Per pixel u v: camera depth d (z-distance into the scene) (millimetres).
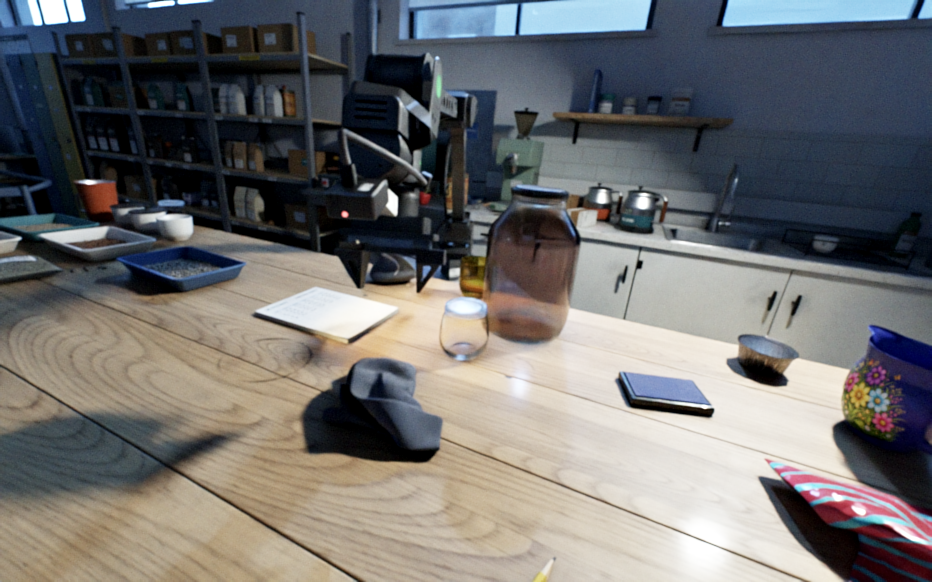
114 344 557
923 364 474
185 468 364
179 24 3324
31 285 729
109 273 815
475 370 562
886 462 441
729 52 1890
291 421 434
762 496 382
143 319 634
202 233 1181
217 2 3088
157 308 676
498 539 320
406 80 392
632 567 306
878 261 1581
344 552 300
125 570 277
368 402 409
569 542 322
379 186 319
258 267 921
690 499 372
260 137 3255
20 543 289
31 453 367
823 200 1899
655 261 1757
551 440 435
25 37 4324
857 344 1538
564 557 309
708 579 301
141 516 316
